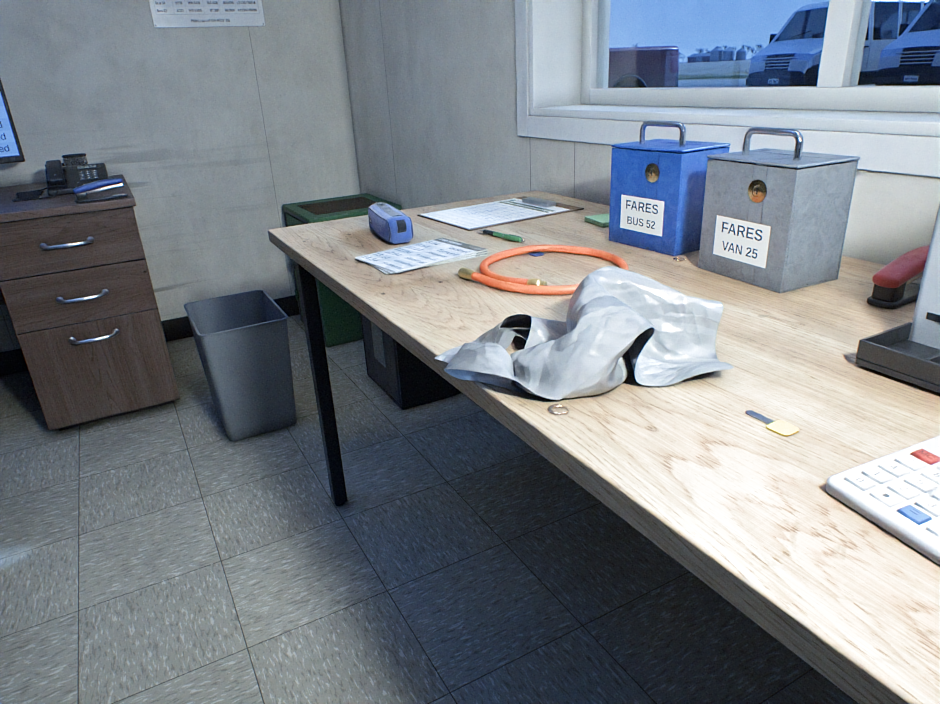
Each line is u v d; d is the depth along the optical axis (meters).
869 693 0.357
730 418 0.611
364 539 1.624
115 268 2.102
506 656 1.278
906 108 1.118
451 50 2.100
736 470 0.533
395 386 2.237
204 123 2.748
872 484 0.481
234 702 1.212
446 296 0.986
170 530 1.694
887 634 0.376
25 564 1.597
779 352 0.741
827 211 0.911
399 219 1.280
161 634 1.371
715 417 0.614
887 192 1.026
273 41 2.773
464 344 0.736
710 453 0.558
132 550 1.627
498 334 0.807
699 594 1.402
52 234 1.989
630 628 1.327
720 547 0.450
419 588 1.459
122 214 2.062
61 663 1.313
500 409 0.671
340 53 2.918
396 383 2.220
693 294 0.940
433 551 1.570
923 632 0.375
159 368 2.268
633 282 0.735
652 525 0.493
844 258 1.069
